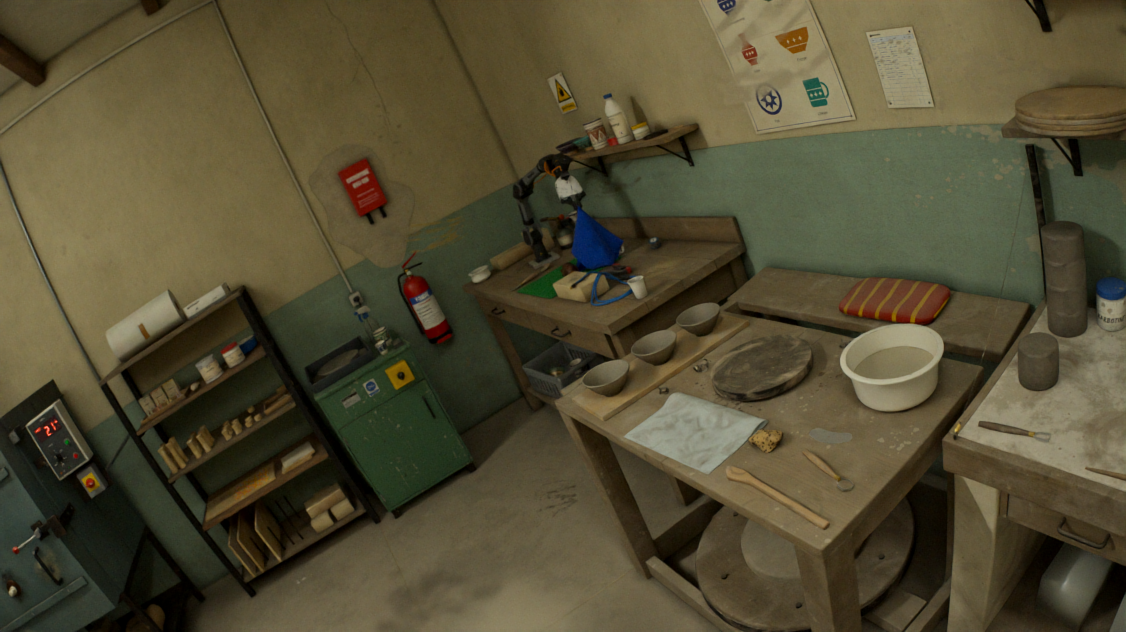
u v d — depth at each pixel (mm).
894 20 1140
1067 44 761
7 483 1836
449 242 3569
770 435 1219
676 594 1922
